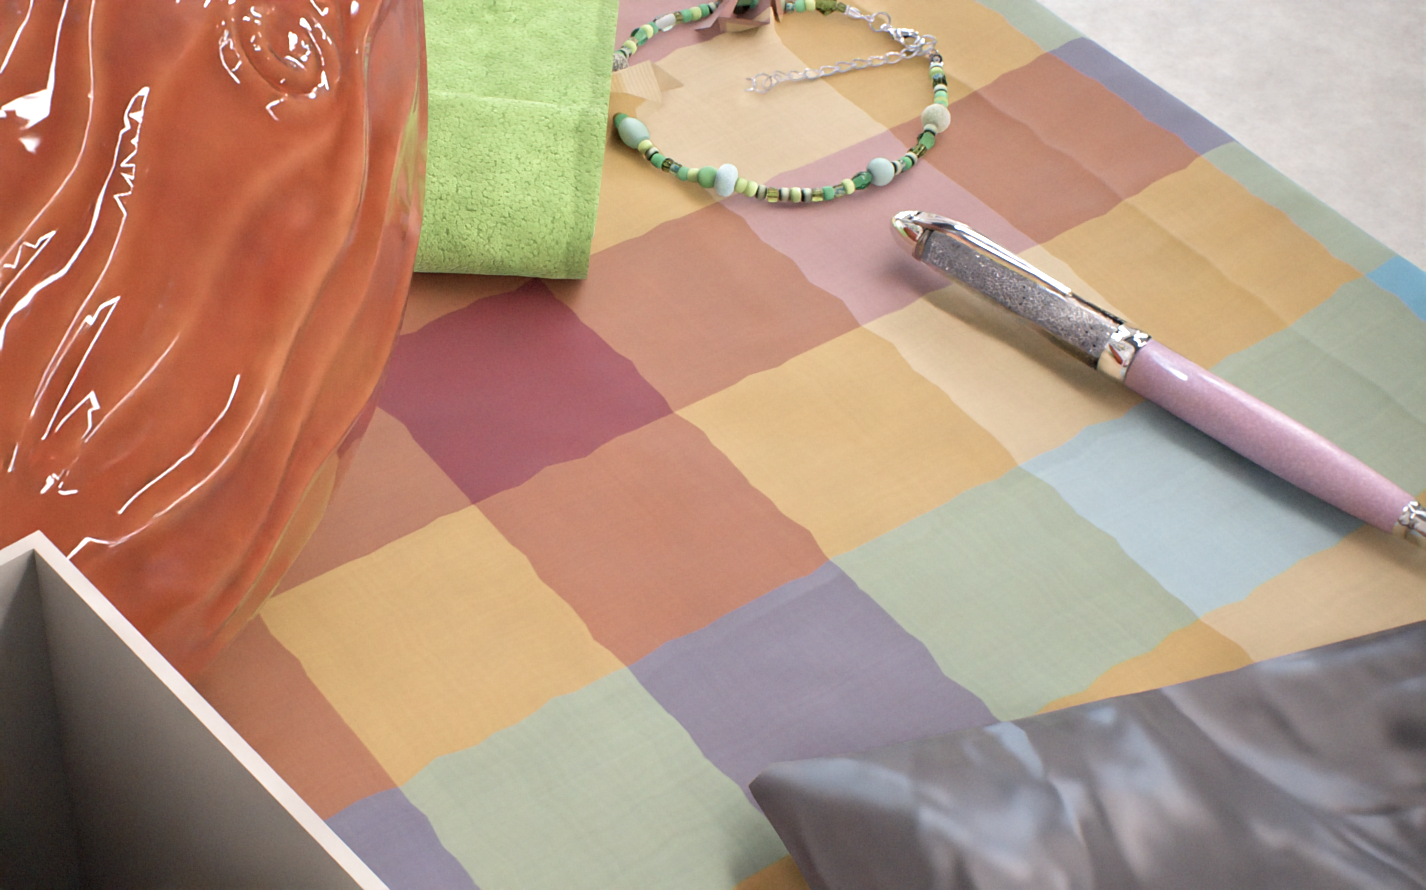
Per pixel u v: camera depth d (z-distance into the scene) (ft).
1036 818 1.282
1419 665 1.420
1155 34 7.375
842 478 1.547
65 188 1.201
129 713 0.930
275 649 1.430
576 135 1.660
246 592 1.265
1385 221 6.774
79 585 0.918
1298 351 1.647
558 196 1.635
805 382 1.609
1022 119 1.818
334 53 1.359
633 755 1.382
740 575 1.483
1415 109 7.151
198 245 1.239
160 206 1.233
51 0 1.257
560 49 1.809
